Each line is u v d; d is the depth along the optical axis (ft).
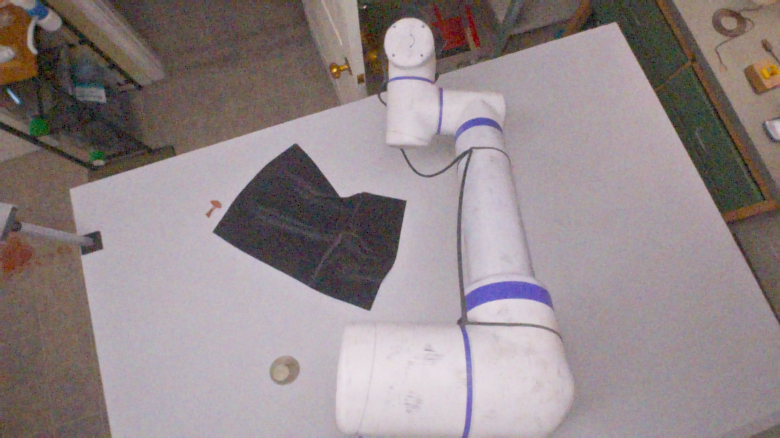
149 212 4.119
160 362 3.784
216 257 4.024
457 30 8.131
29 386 6.455
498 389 1.492
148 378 3.749
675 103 5.325
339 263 4.015
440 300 3.963
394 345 1.569
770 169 4.393
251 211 4.115
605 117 4.458
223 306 3.914
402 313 3.927
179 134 7.519
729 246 4.139
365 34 7.280
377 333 1.617
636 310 3.971
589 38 4.693
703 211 4.223
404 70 2.762
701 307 3.989
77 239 3.793
